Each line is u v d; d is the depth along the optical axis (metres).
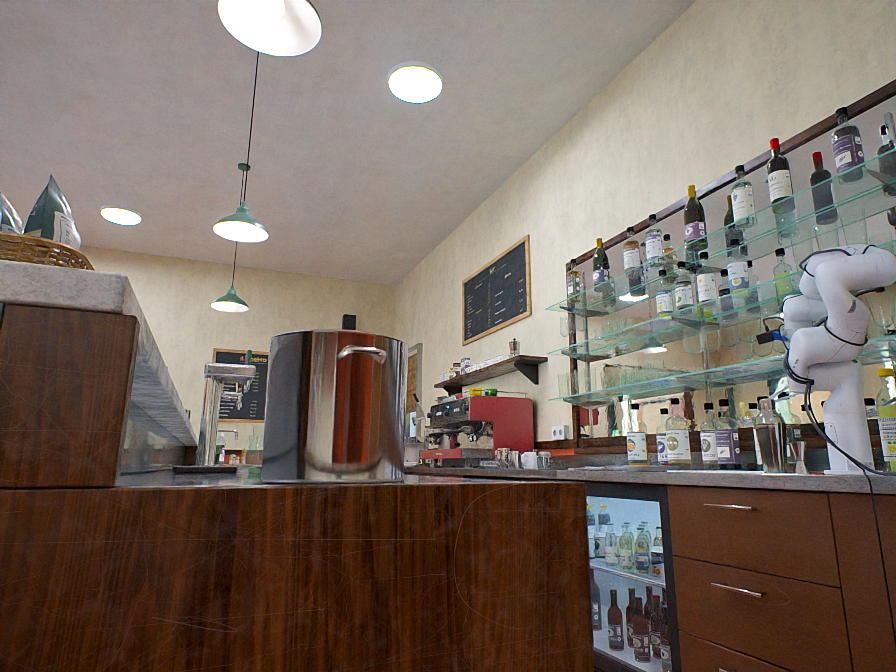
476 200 4.982
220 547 0.517
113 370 0.512
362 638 0.549
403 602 0.571
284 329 6.695
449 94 3.555
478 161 4.340
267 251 6.193
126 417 0.527
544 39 3.092
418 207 5.121
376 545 0.572
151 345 0.772
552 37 3.078
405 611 0.570
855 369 1.472
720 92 2.633
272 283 6.752
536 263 4.058
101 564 0.479
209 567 0.510
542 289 3.948
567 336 3.610
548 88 3.495
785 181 2.113
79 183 4.698
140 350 0.698
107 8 2.890
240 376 2.084
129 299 0.556
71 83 3.461
